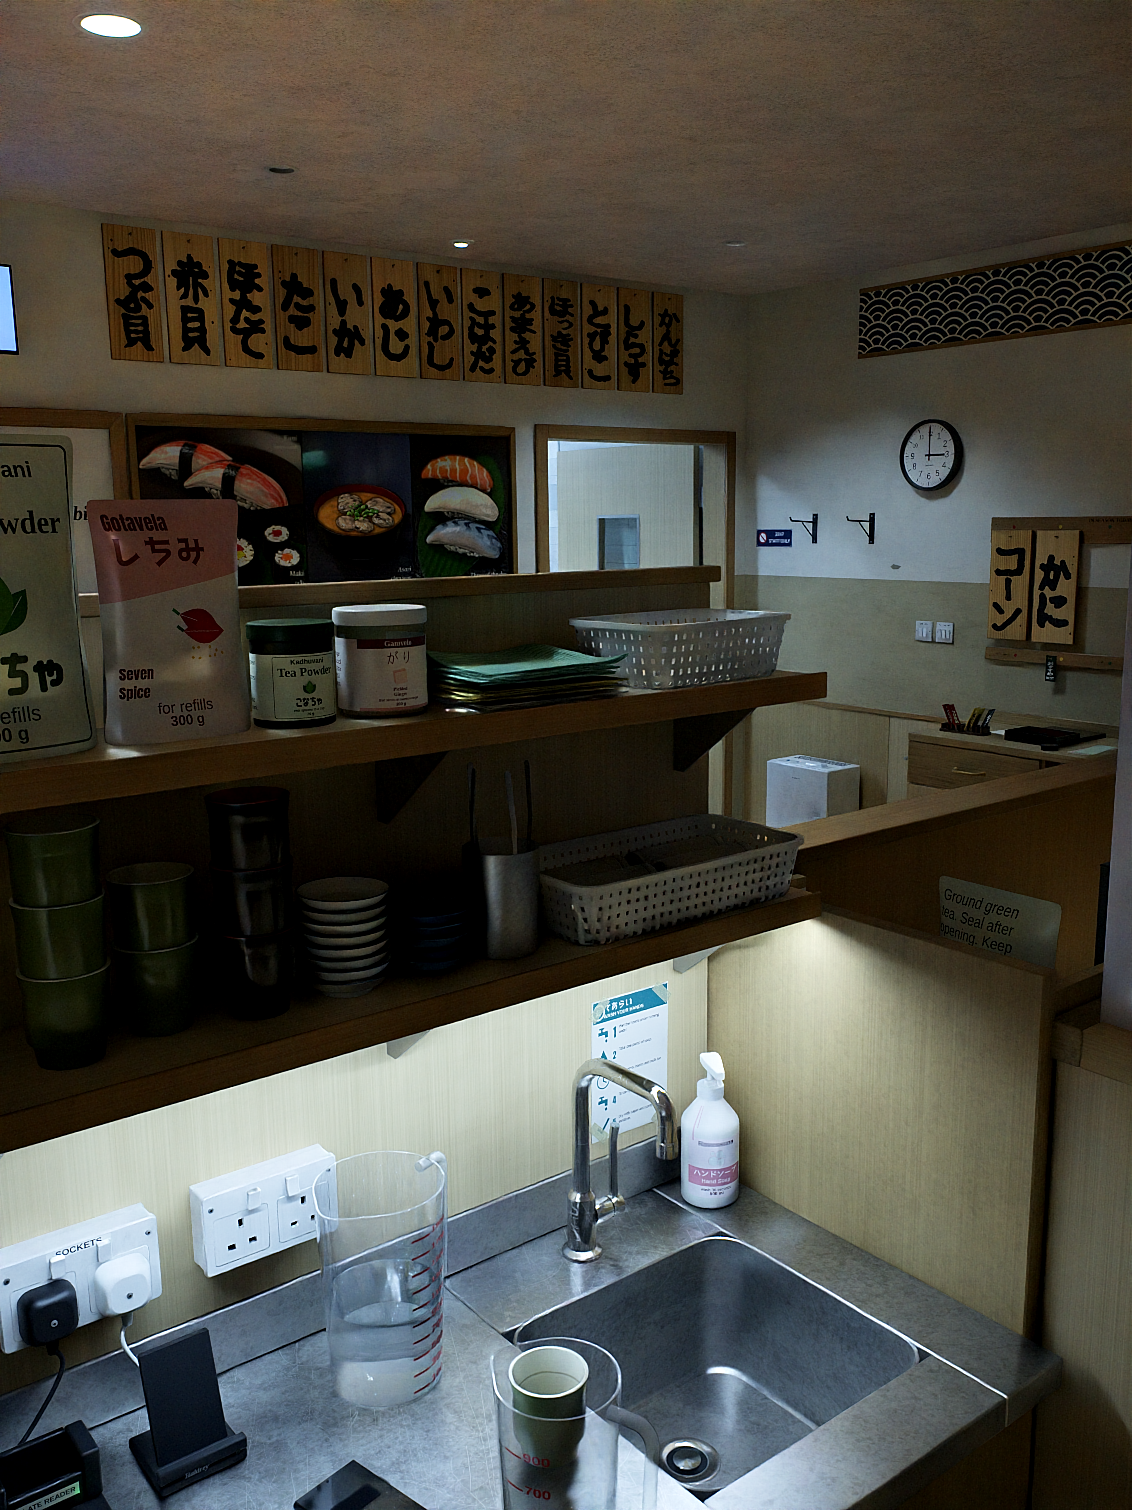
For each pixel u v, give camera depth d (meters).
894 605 5.892
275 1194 1.315
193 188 4.163
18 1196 1.191
